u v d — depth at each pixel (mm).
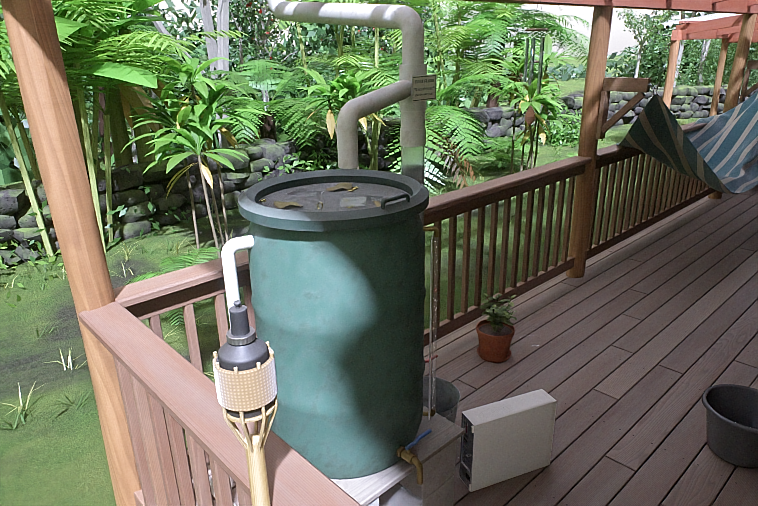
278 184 1913
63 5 4622
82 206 1757
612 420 2724
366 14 2059
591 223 4392
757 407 2520
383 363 1702
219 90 4888
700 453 2492
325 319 1608
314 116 6542
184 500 1639
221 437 1223
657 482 2336
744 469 2393
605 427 2676
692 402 2841
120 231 5990
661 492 2285
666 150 4407
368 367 1682
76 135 1714
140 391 1744
